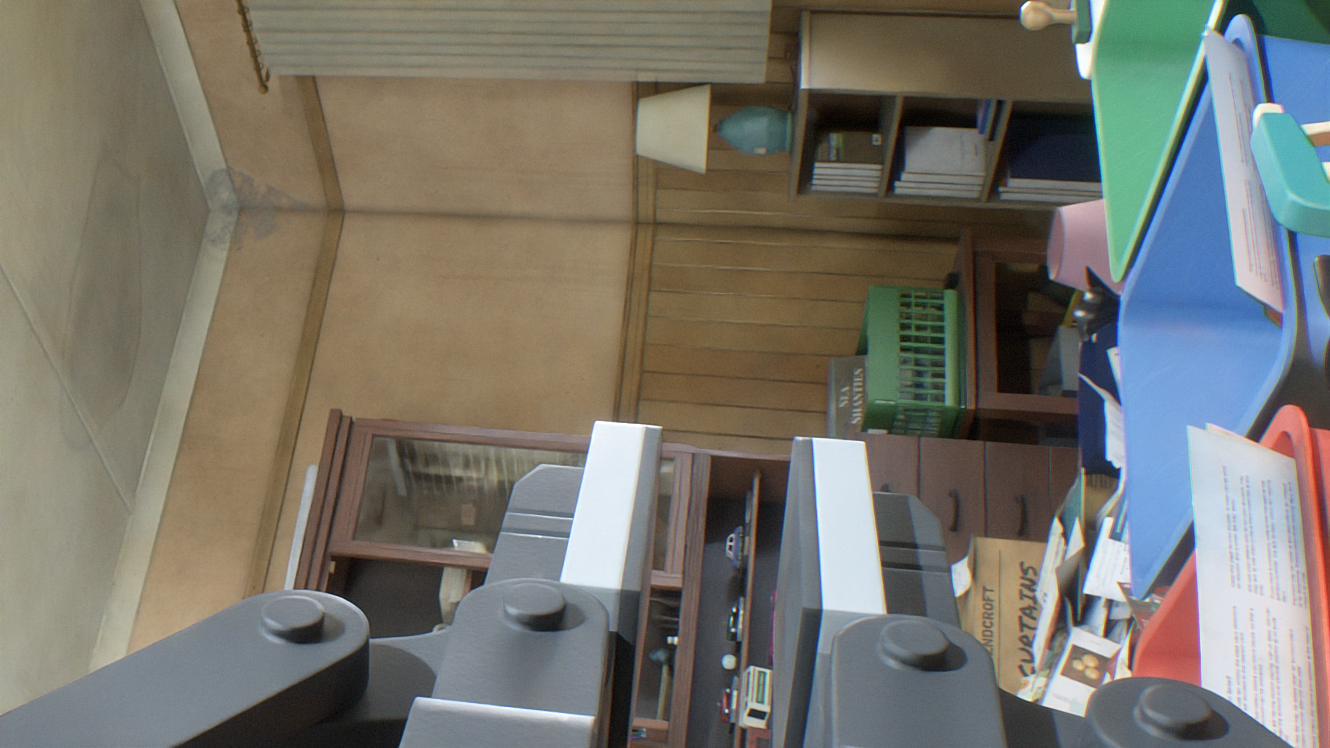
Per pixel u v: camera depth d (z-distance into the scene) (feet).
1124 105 4.844
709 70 13.961
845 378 14.727
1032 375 14.555
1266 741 0.334
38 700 0.401
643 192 16.181
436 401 16.273
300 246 17.746
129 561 16.132
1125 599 8.597
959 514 12.693
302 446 16.428
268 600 0.437
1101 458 10.367
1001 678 10.911
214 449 16.694
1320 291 1.198
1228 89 3.326
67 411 14.490
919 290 13.824
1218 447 2.951
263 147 17.254
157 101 16.129
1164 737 0.341
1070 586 10.076
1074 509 10.317
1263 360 4.238
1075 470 12.582
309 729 0.411
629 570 0.442
